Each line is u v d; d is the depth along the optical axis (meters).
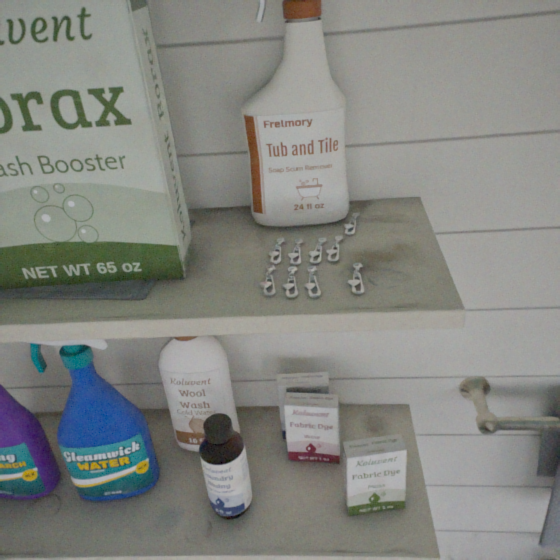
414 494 0.689
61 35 0.416
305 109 0.534
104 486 0.699
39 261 0.515
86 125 0.449
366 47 0.568
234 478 0.638
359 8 0.551
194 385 0.702
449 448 0.865
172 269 0.520
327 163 0.562
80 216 0.491
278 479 0.722
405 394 0.812
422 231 0.571
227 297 0.490
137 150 0.460
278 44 0.571
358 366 0.790
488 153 0.619
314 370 0.798
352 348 0.773
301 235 0.585
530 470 0.879
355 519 0.665
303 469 0.733
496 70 0.574
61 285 0.528
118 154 0.462
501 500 0.919
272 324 0.464
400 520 0.660
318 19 0.531
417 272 0.501
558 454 0.797
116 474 0.690
